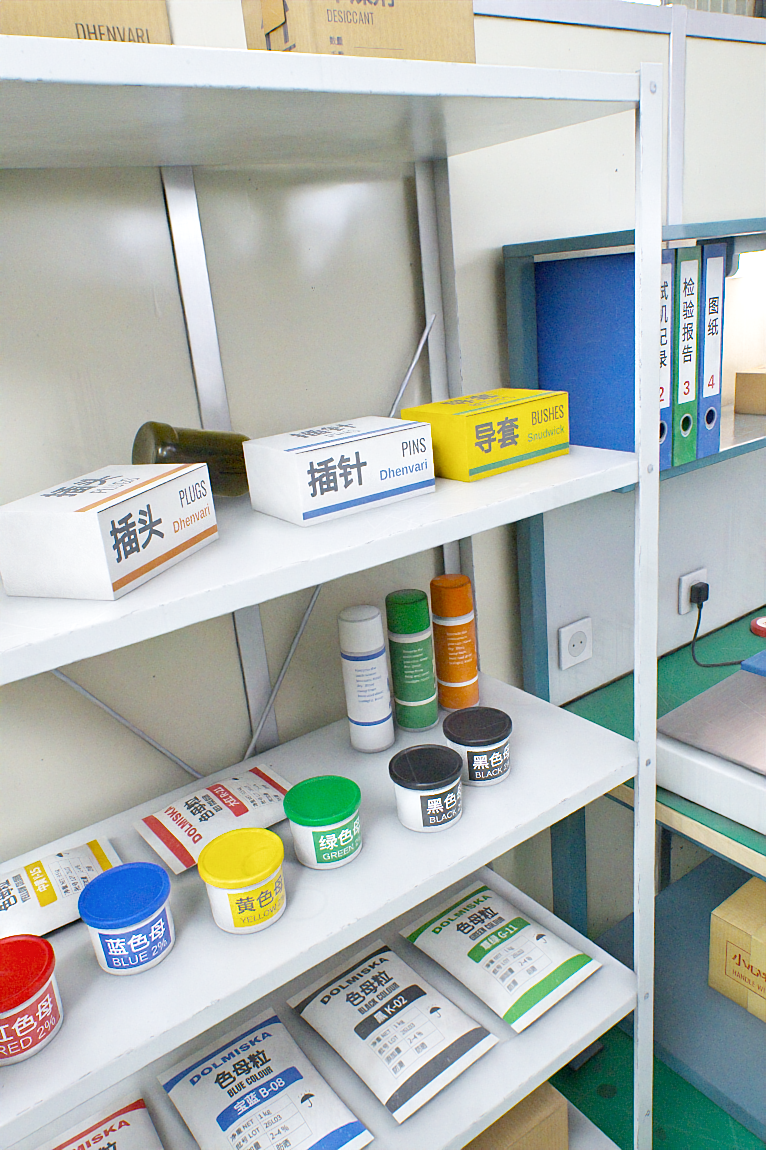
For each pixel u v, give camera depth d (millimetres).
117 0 689
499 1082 1199
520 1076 1205
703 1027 1621
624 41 1436
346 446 914
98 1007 856
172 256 1078
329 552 815
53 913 955
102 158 930
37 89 609
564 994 1309
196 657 1218
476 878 1602
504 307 1409
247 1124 1123
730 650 1852
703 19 1527
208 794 1130
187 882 1025
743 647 1860
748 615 2015
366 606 1241
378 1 853
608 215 1501
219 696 1254
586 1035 1262
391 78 744
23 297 989
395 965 1364
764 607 2049
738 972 1637
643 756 1185
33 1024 800
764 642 1873
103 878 931
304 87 700
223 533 914
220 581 764
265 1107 1145
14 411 1009
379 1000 1296
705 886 1975
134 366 1080
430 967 1409
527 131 1048
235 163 1067
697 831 1319
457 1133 1135
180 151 936
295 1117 1131
